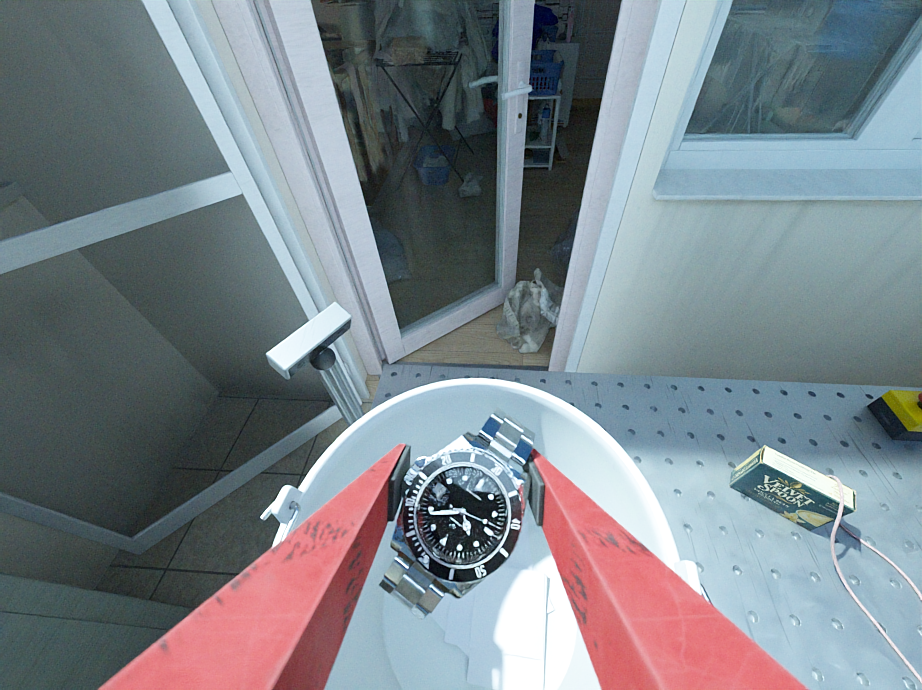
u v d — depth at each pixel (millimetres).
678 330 1176
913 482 567
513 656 436
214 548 1227
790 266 972
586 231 1077
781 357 1241
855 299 1039
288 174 1005
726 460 599
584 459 372
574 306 1301
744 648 53
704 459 601
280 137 933
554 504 101
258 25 782
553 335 1836
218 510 1310
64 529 986
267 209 900
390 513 111
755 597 476
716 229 906
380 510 101
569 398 688
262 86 850
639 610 59
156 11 616
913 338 1137
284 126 914
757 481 528
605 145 898
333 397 454
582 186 2910
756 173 881
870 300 1039
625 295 1082
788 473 494
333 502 92
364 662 369
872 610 463
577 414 346
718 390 690
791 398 674
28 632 652
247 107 859
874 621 453
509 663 432
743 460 598
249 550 1220
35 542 1006
